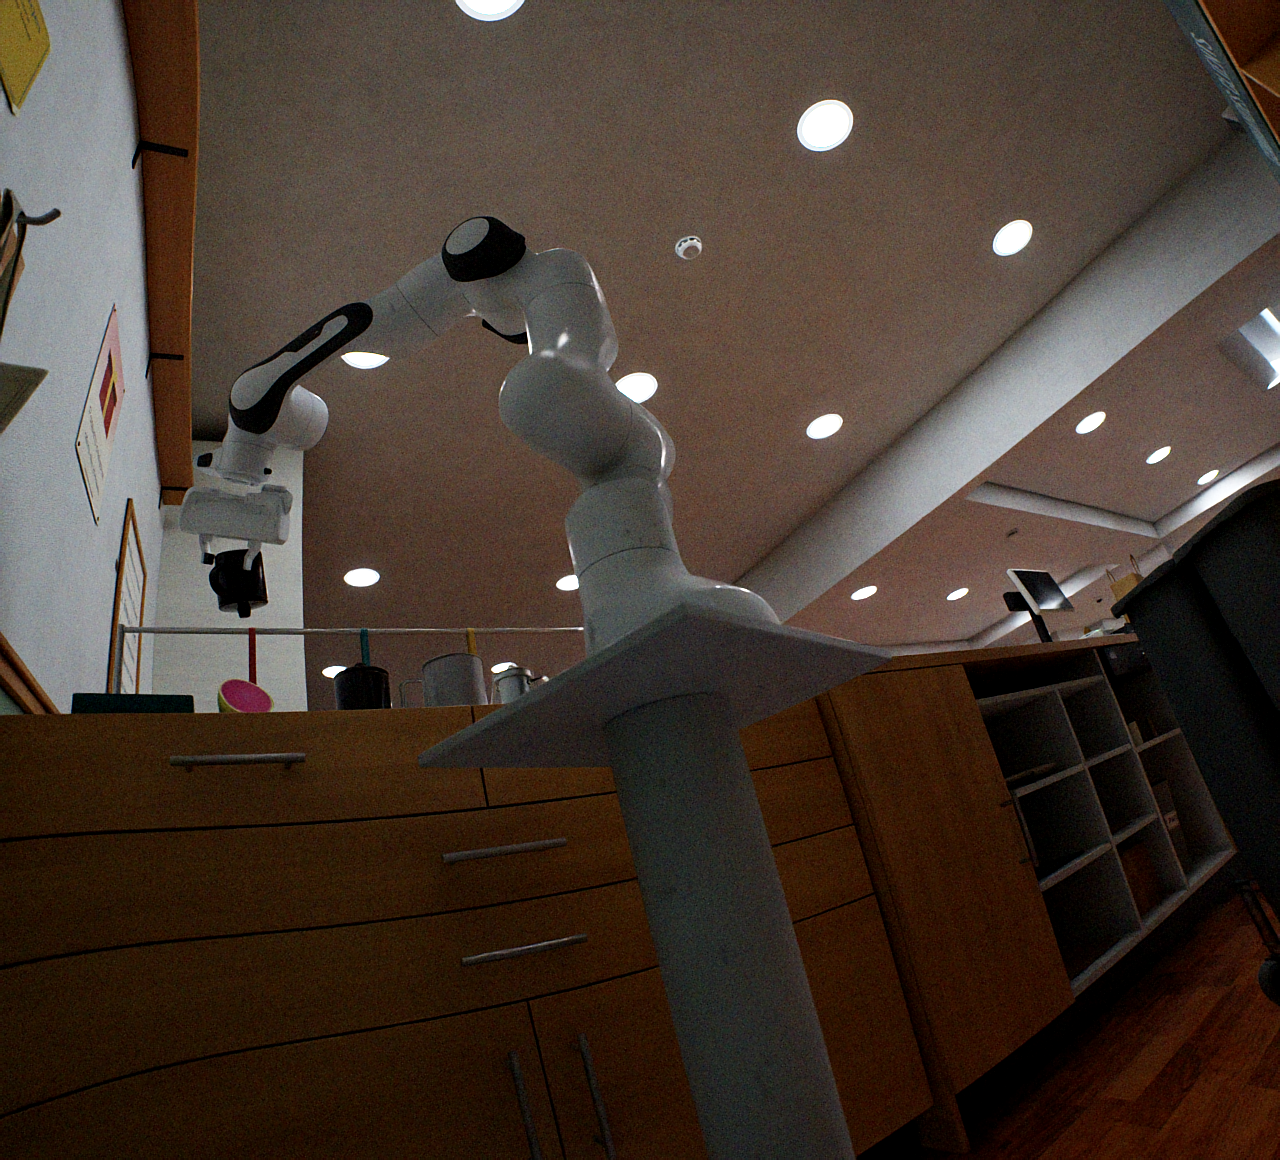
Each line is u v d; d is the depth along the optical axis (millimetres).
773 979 517
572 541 729
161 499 2419
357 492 3601
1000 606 7281
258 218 2071
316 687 5761
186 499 1011
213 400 2732
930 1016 1029
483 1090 727
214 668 2387
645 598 637
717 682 611
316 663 5337
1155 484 5261
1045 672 2051
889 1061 986
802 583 5172
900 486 4400
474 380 3111
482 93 1921
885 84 2147
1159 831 1706
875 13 1896
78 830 655
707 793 582
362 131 1920
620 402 775
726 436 3980
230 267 2201
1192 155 2621
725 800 583
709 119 2190
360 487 3571
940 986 1059
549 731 626
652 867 574
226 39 1552
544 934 869
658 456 799
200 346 2460
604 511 708
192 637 2395
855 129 2314
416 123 1953
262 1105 613
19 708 869
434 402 3168
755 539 5233
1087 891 1571
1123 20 2028
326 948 733
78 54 930
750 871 559
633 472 759
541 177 2268
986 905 1200
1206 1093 887
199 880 699
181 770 749
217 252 2127
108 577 1505
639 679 551
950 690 1453
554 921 884
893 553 4646
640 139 2214
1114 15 2007
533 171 2238
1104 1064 1070
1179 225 2765
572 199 2385
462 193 2244
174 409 2087
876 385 3845
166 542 2503
